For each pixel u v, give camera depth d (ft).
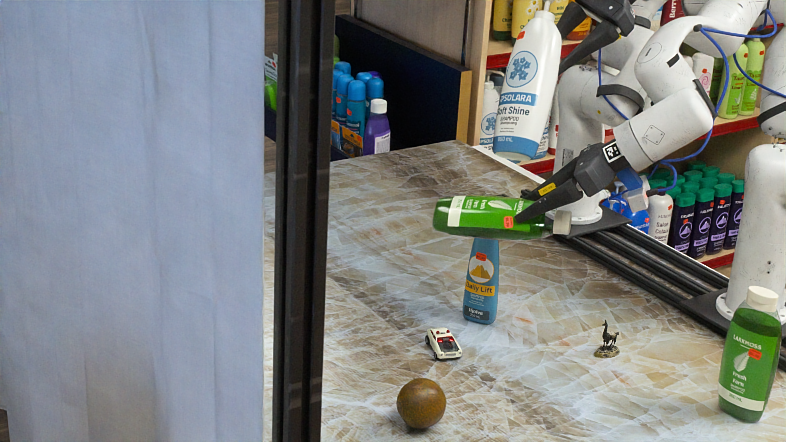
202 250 3.240
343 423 5.795
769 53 6.650
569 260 7.644
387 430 5.761
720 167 13.162
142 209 3.608
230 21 2.749
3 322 5.045
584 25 10.470
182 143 3.150
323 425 5.770
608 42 6.104
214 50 2.818
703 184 12.698
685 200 12.237
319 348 3.010
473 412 5.949
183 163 3.172
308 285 2.943
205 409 3.445
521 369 6.360
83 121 3.676
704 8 6.189
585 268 7.548
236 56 2.770
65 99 3.991
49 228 4.243
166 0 3.029
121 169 3.624
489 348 6.547
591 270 7.526
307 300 2.959
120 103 3.535
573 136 7.784
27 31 4.147
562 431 5.837
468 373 6.292
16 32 4.177
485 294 6.710
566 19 6.279
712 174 13.022
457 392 6.113
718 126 11.950
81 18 3.543
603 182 5.799
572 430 5.850
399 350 6.473
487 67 9.918
